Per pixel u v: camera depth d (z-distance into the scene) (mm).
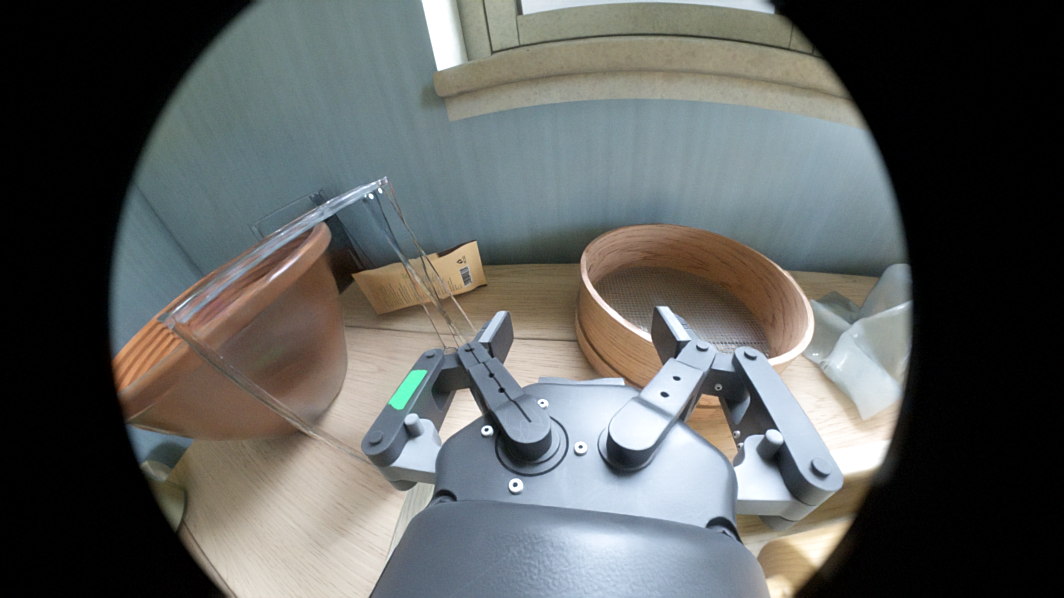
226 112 262
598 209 316
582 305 221
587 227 338
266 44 192
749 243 286
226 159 332
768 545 68
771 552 64
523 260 401
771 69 132
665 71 184
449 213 365
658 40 152
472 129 273
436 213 368
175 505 118
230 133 291
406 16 182
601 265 286
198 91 227
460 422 200
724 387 76
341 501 152
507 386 76
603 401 71
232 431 125
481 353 105
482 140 281
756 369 64
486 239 386
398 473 67
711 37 203
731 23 179
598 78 208
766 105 170
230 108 257
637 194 289
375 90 246
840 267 252
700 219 287
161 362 71
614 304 264
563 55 182
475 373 85
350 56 214
